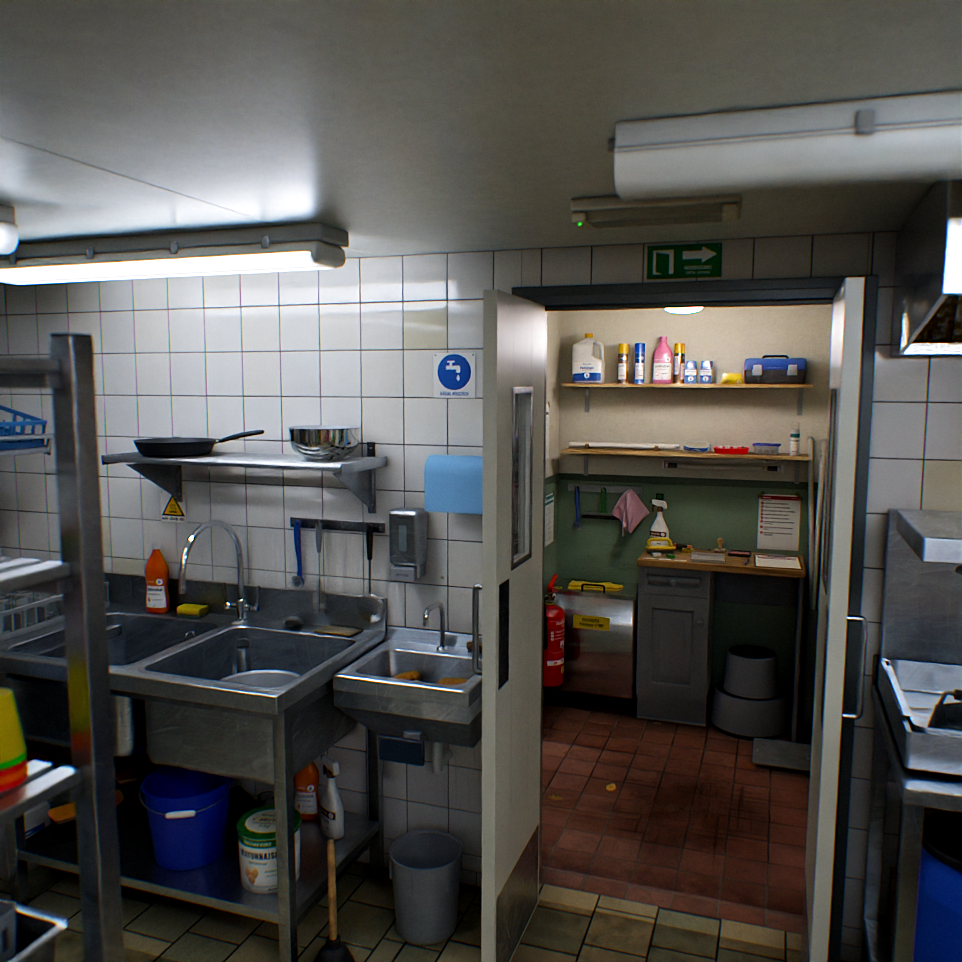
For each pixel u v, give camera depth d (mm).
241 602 3083
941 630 2313
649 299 2560
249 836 2532
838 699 2032
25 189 1870
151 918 2782
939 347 2228
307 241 2272
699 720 4401
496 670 2324
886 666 2287
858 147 1268
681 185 1375
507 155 1591
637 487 4684
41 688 2698
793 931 2731
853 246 2371
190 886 2591
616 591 4536
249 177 1764
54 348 1131
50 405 3377
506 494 2347
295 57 1116
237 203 2018
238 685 2429
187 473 3193
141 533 3295
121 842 2838
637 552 4738
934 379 2339
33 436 3038
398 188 1861
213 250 2361
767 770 3886
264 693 2349
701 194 1416
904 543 2321
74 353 1126
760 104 1294
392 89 1237
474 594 2381
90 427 1158
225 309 3063
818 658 2376
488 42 1066
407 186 1843
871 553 2440
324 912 2822
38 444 3096
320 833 2906
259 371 3043
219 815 2715
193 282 3095
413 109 1327
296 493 3046
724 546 4579
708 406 4529
